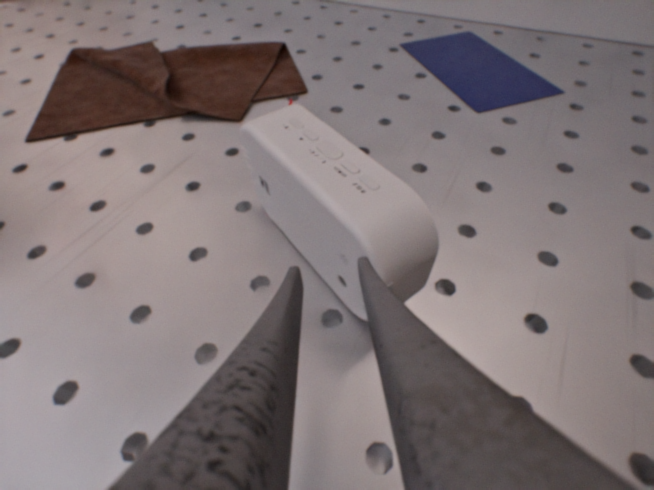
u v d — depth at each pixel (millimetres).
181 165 281
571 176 256
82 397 169
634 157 267
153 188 264
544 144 281
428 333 60
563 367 169
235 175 271
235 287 205
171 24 482
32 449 155
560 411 157
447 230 227
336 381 169
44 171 282
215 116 319
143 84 346
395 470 145
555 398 161
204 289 205
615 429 152
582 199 241
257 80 358
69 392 180
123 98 349
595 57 374
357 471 146
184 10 516
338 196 142
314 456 150
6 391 172
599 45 392
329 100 337
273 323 71
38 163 290
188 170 277
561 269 205
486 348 177
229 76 366
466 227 232
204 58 387
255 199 253
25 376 176
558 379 166
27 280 214
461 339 180
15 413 165
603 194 243
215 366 176
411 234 138
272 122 178
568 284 199
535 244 217
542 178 256
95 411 164
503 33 422
